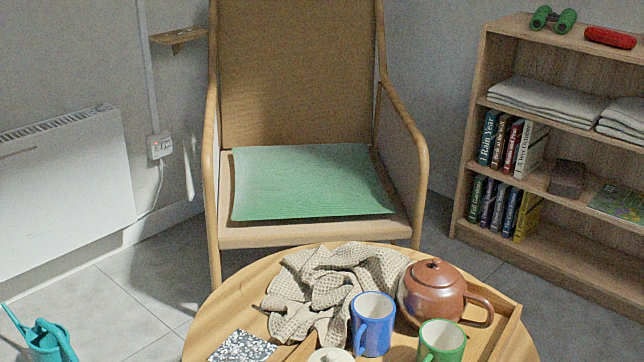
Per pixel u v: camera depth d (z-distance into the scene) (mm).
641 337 1899
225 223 1794
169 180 2294
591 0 1949
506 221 2186
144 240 2293
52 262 2027
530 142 2022
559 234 2248
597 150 2092
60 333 1588
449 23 2336
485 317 1190
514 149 2071
